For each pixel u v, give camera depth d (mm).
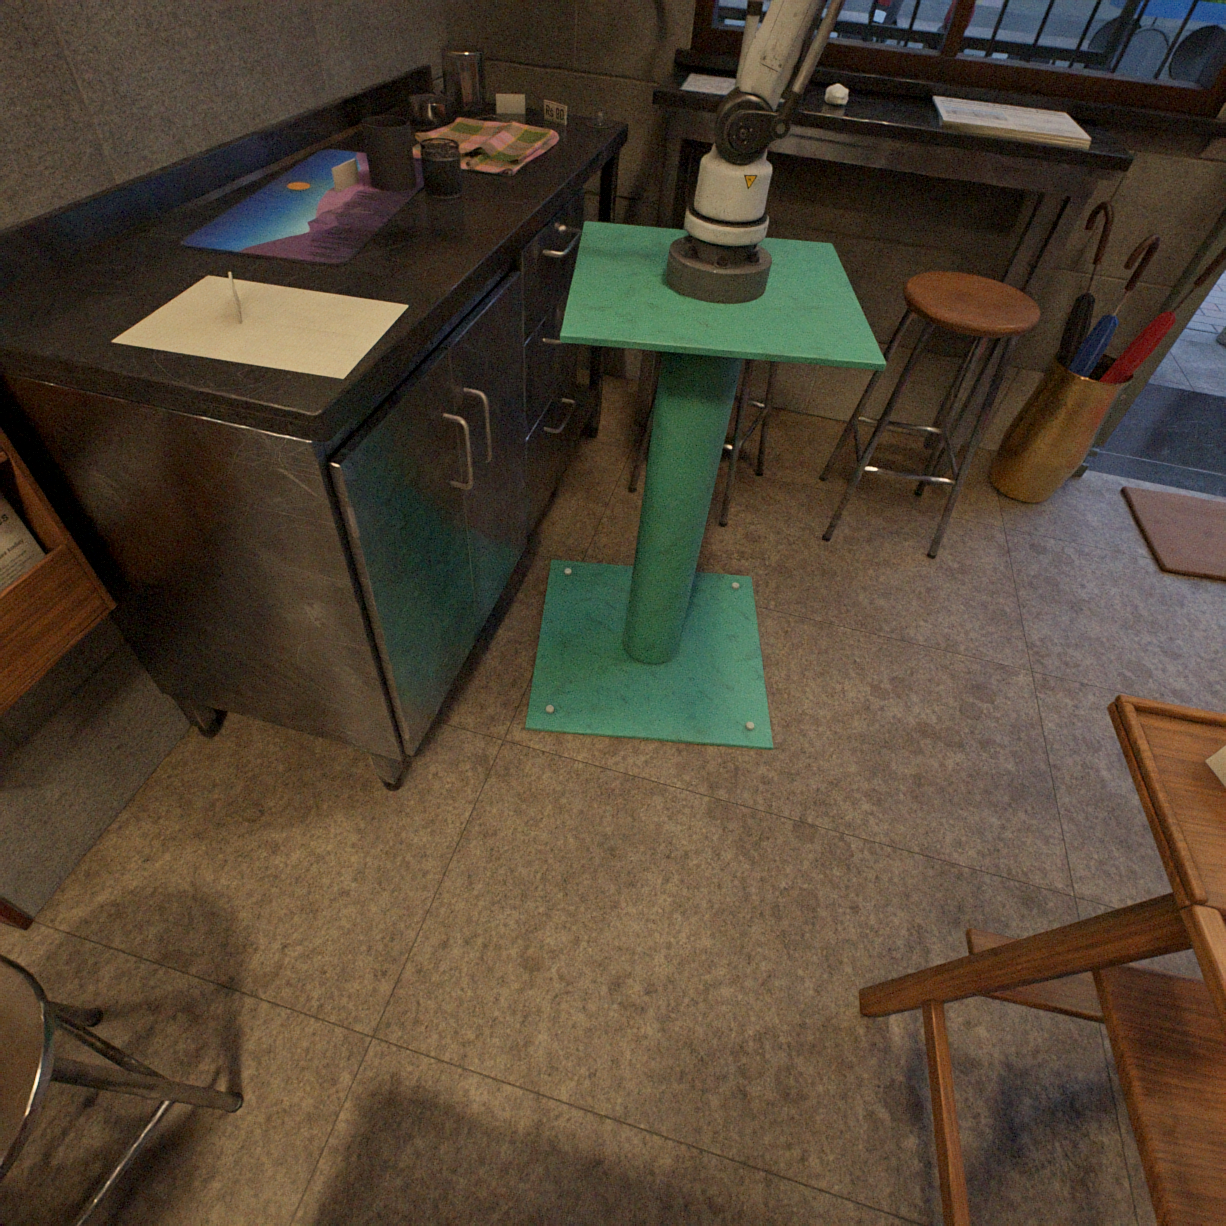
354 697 1205
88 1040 977
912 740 1624
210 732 1490
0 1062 720
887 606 1920
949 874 1409
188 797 1411
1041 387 2102
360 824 1397
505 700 1624
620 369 2645
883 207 2061
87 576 1088
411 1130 1072
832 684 1721
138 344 854
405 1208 1011
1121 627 1926
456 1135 1072
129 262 1008
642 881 1357
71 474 971
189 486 923
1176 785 688
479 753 1524
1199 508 2308
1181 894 616
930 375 2364
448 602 1317
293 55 1337
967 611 1928
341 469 850
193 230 1102
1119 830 1502
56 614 1049
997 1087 1163
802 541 2084
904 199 2033
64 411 883
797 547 2063
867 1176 1072
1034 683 1767
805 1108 1125
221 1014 1159
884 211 2067
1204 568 2094
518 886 1335
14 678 1008
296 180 1281
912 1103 1140
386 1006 1183
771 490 2246
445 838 1389
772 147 1779
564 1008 1199
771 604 1895
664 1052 1165
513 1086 1119
